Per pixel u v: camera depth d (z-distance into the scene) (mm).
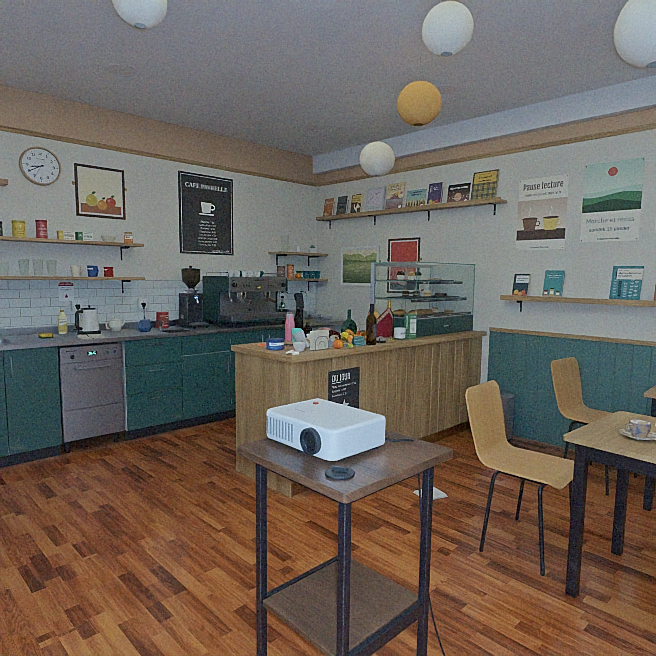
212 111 4481
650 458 1949
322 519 2952
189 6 2727
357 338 3614
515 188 4419
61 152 4225
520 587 2328
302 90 3943
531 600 2235
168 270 4976
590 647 1955
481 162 4632
